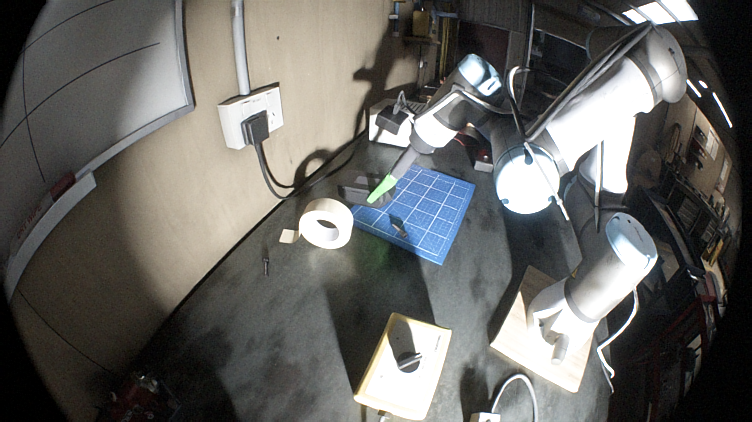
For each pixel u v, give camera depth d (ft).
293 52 1.394
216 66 0.913
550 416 0.480
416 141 1.169
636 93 0.293
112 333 0.507
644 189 2.462
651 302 1.427
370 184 1.658
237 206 1.346
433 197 1.792
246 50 1.043
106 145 0.482
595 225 0.666
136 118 0.587
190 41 0.713
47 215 0.172
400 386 0.630
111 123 0.480
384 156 2.345
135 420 0.261
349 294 1.137
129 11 0.335
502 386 0.678
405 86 4.253
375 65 2.716
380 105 2.442
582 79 0.363
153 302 0.801
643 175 4.244
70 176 0.289
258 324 0.957
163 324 0.851
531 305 0.940
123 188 0.622
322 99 1.913
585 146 0.477
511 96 0.609
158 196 0.812
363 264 1.295
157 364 0.630
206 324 0.901
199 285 1.124
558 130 0.506
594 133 0.439
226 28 0.859
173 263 0.936
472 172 2.145
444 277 1.218
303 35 1.412
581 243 0.742
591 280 0.587
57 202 0.212
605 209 0.642
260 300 1.068
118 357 0.496
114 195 0.581
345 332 0.967
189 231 1.024
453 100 0.891
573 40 10.777
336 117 2.223
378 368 0.689
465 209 1.678
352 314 1.045
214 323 0.916
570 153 0.500
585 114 0.440
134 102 0.554
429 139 1.090
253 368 0.772
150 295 0.785
